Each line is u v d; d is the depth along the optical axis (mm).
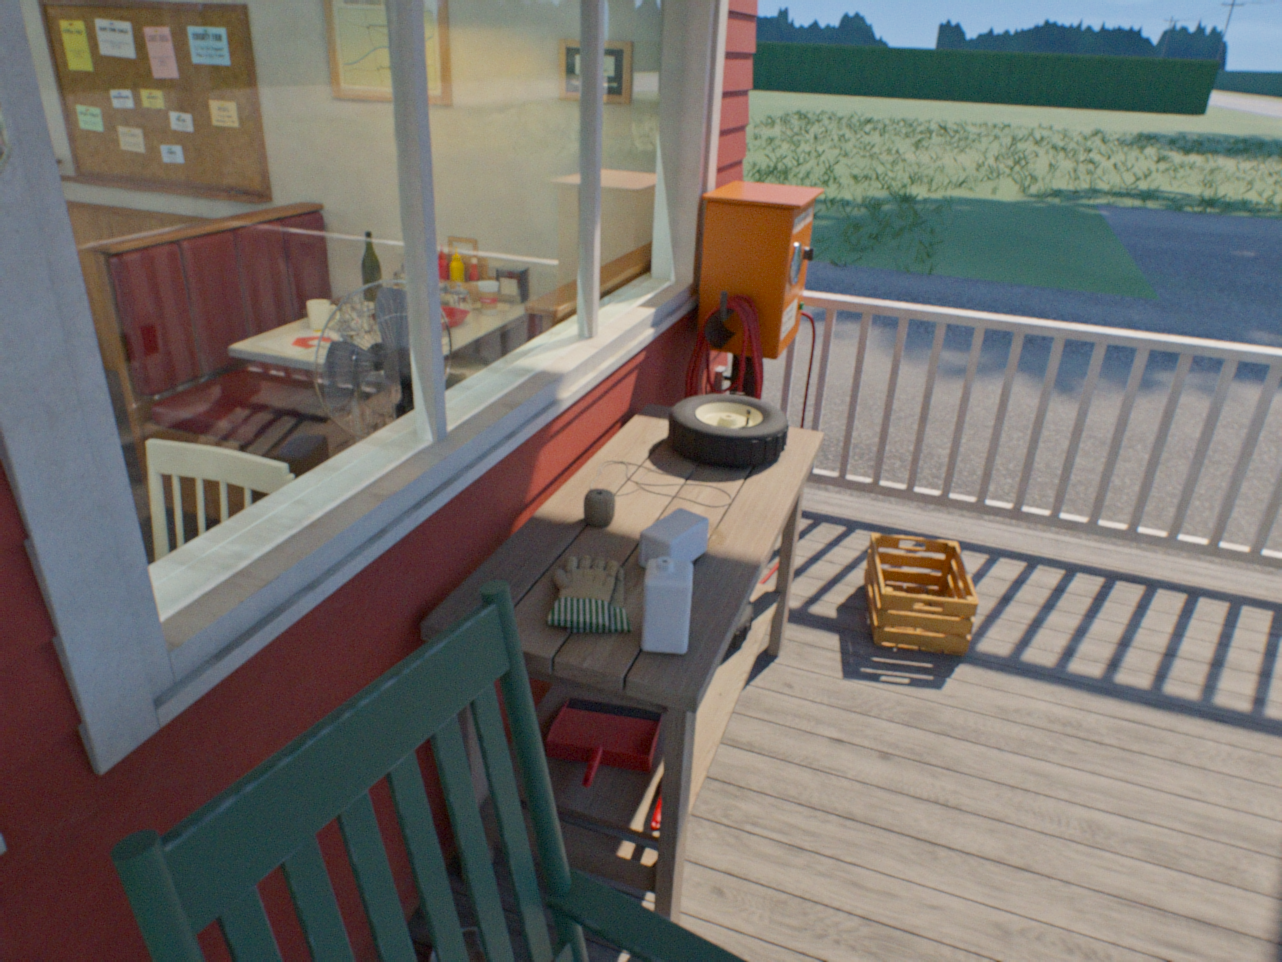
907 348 6040
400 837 1851
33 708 995
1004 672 2848
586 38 2214
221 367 3691
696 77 2912
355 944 1757
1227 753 2550
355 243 4140
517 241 3855
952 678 2810
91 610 1030
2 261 863
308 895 907
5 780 984
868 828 2247
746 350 3144
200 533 2117
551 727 2184
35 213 903
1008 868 2153
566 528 2061
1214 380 5683
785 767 2428
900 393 5216
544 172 3691
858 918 2011
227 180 4230
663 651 1642
